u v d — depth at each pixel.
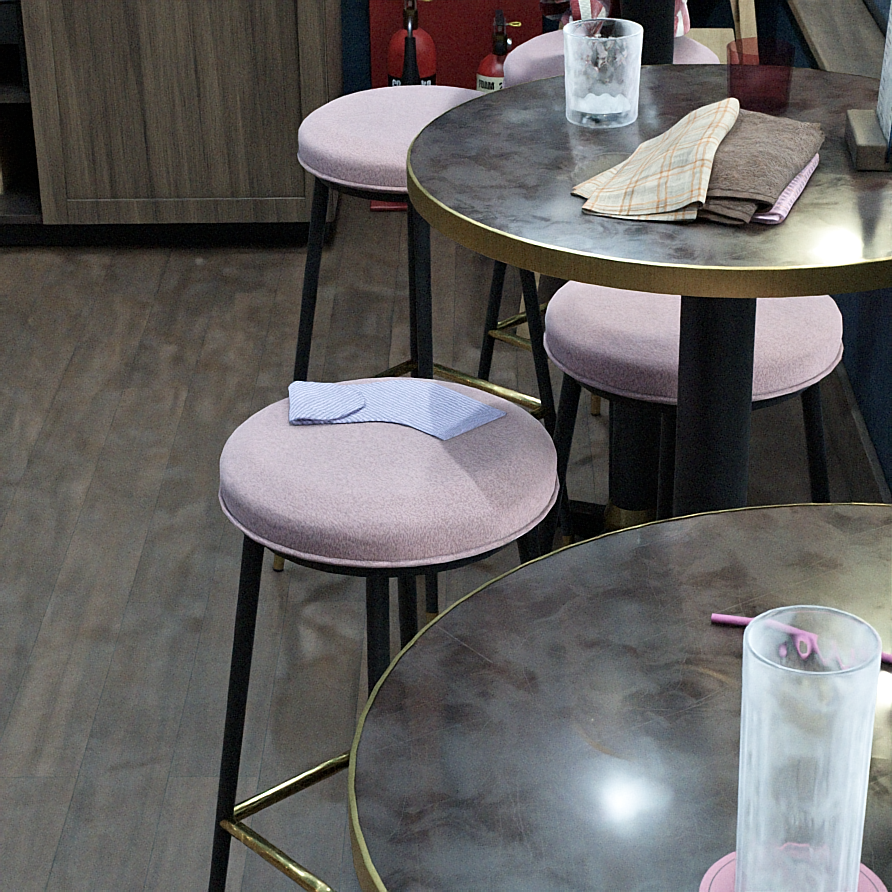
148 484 3.855
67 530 3.706
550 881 1.121
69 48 4.660
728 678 1.292
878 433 3.593
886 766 1.209
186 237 4.909
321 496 2.154
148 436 4.030
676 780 1.200
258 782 3.035
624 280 1.907
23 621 3.438
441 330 4.454
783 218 1.970
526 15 5.105
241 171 4.775
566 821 1.168
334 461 2.213
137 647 3.362
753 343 2.229
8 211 4.862
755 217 1.972
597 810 1.176
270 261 4.814
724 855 1.139
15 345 4.417
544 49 3.540
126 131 4.739
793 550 1.430
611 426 3.596
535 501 2.206
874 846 1.144
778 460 3.903
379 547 2.134
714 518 1.472
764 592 1.382
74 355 4.368
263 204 4.799
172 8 4.619
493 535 2.170
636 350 2.479
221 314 4.547
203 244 4.914
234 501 2.212
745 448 2.272
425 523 2.132
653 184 2.001
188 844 2.910
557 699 1.275
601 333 2.513
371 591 2.181
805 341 2.500
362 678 3.273
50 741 3.134
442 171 2.117
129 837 2.926
